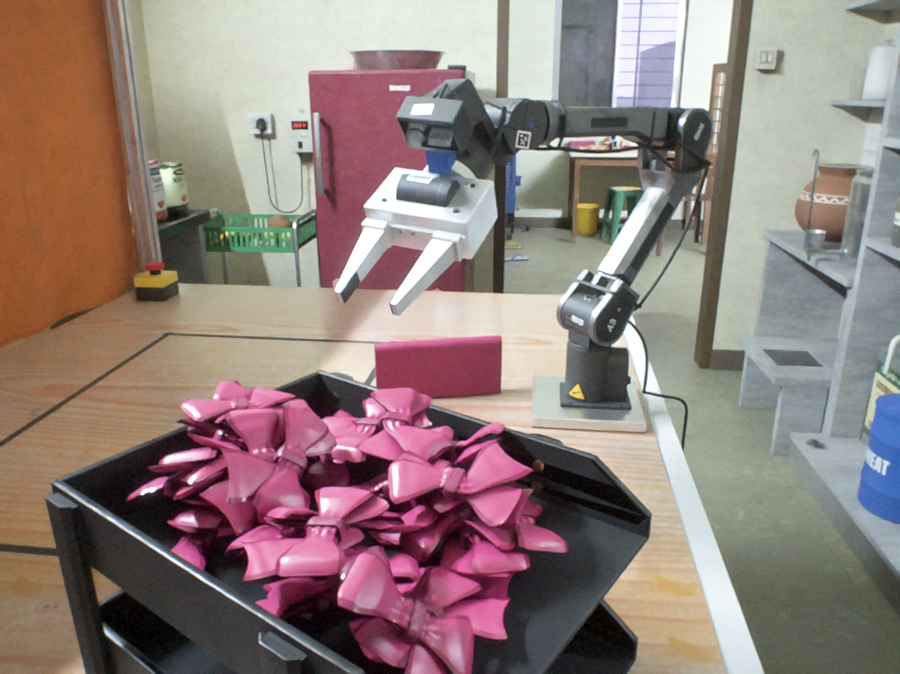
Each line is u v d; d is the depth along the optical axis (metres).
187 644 0.581
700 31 6.031
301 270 3.299
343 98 2.391
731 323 3.182
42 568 0.682
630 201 6.084
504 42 2.893
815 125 2.880
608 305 0.945
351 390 0.682
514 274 4.972
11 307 1.300
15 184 1.285
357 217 2.519
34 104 1.340
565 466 0.554
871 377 2.290
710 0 5.946
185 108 3.108
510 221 6.707
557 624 0.440
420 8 2.884
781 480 2.316
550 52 6.203
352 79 2.368
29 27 1.310
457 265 2.541
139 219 1.646
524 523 0.497
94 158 1.504
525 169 6.550
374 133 2.419
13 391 1.094
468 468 0.617
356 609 0.363
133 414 1.015
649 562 0.691
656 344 3.581
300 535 0.451
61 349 1.276
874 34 2.751
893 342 2.057
